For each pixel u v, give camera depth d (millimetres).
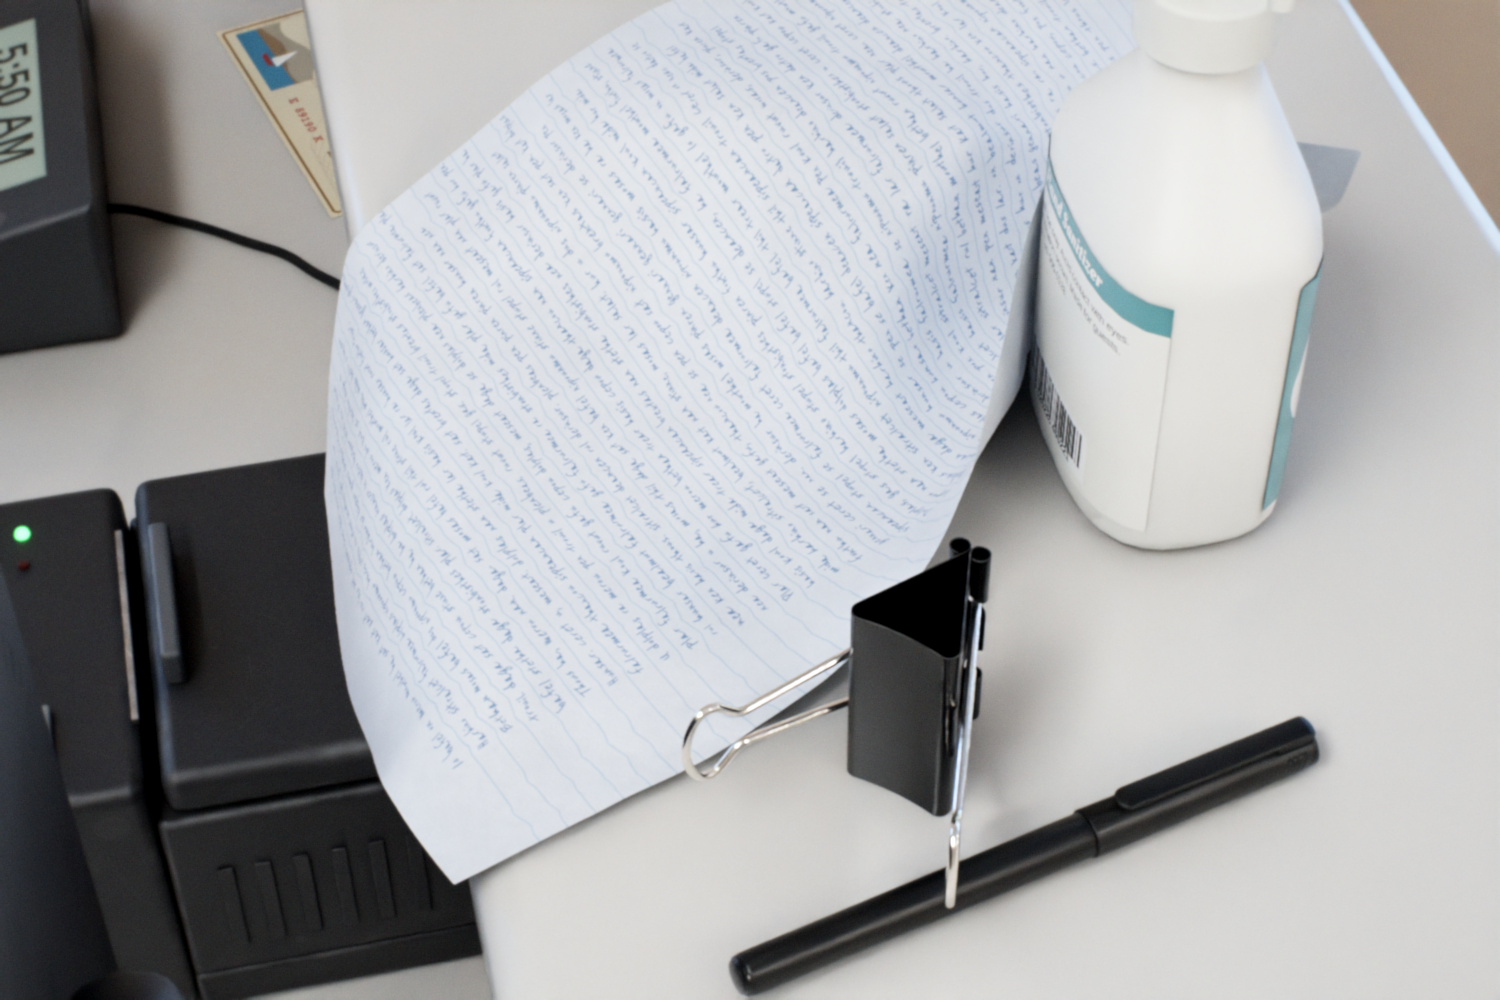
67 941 553
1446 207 735
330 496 742
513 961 568
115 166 1249
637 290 699
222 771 850
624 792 592
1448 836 587
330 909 904
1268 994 559
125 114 1276
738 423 677
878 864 583
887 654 567
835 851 586
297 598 899
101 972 606
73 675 877
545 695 615
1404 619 631
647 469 666
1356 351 695
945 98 696
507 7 802
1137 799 579
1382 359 693
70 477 1108
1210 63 571
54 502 932
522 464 667
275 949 912
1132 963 565
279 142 1260
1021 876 572
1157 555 646
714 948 568
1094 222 600
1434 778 598
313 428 1127
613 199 702
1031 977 563
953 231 692
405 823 882
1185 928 571
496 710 613
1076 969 564
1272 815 592
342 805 869
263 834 870
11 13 1215
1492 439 672
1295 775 599
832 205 688
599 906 576
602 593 638
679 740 604
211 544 916
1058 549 648
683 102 699
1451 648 625
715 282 694
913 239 685
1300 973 563
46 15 1208
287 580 904
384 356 699
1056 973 563
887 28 718
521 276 704
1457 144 2011
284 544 916
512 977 566
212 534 919
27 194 1126
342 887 895
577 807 590
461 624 631
